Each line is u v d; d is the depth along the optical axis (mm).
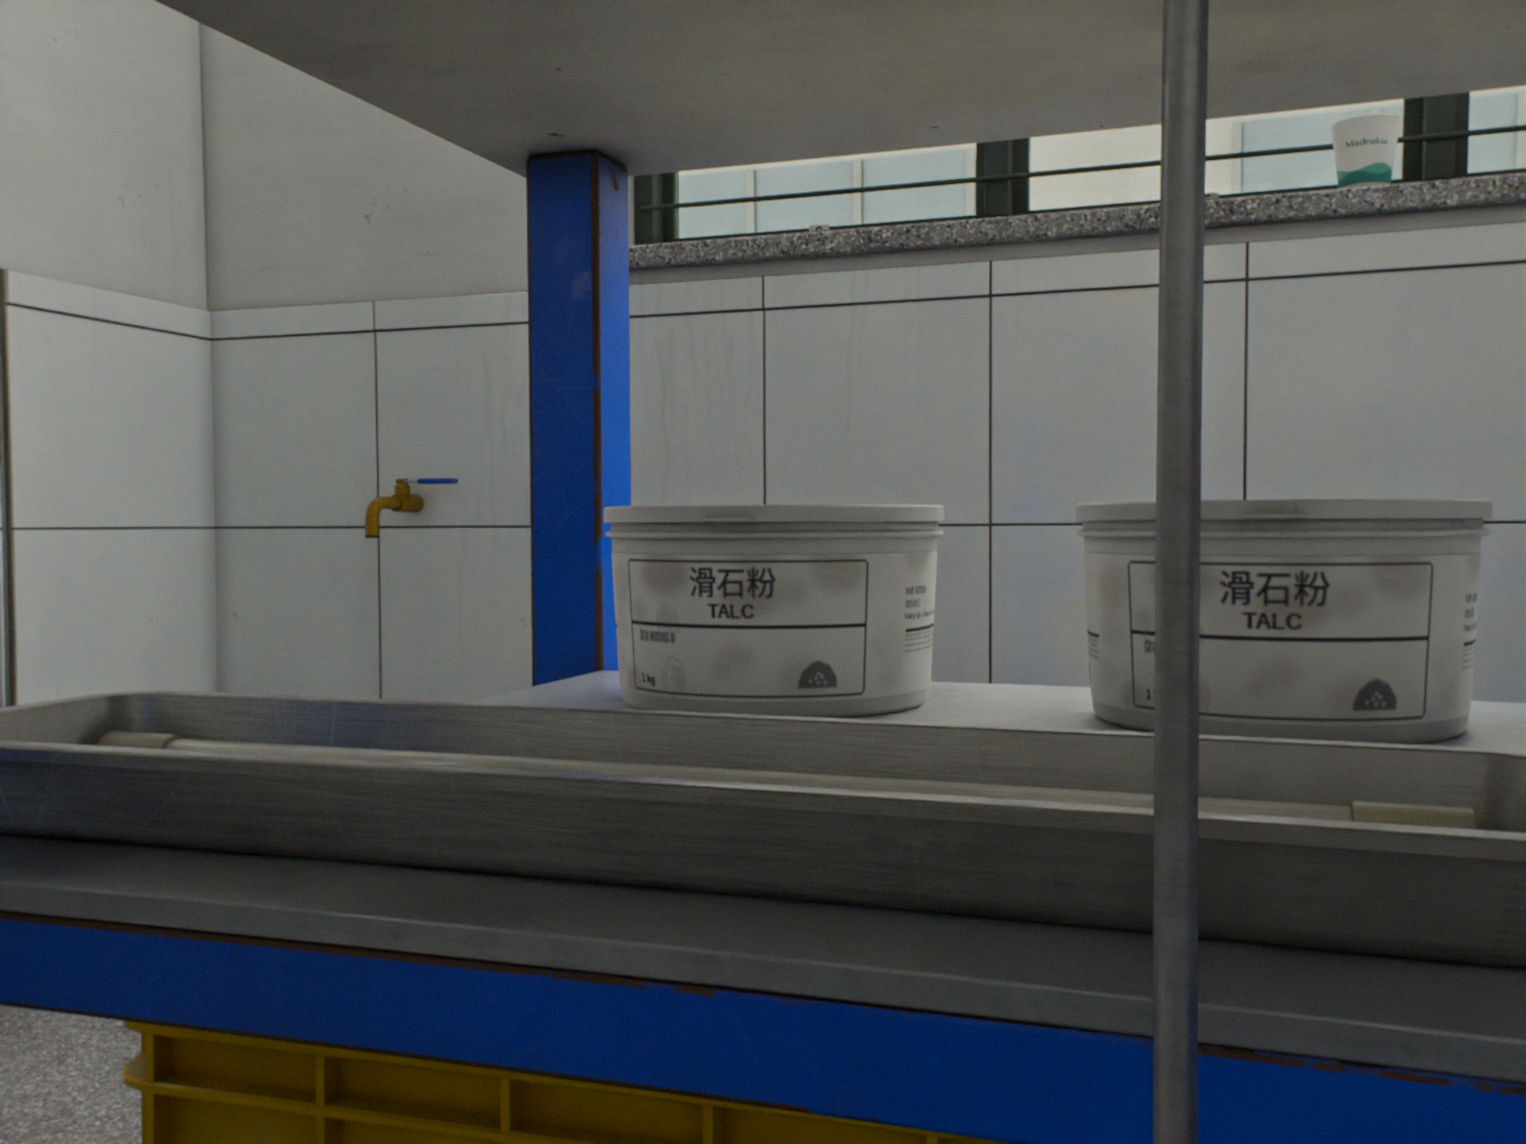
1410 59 713
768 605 640
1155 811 167
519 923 322
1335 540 559
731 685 646
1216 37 676
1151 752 402
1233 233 1688
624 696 700
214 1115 460
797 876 332
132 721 516
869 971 290
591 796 345
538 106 778
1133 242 1727
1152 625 596
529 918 326
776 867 333
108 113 1999
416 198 2059
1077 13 641
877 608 656
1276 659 566
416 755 458
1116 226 1709
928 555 687
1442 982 281
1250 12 643
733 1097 301
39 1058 1520
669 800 331
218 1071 459
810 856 329
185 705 514
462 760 451
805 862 330
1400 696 567
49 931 361
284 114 2129
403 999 327
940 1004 285
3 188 1835
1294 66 720
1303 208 1639
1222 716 578
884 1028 289
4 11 1839
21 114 1862
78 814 402
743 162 899
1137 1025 272
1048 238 1744
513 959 317
